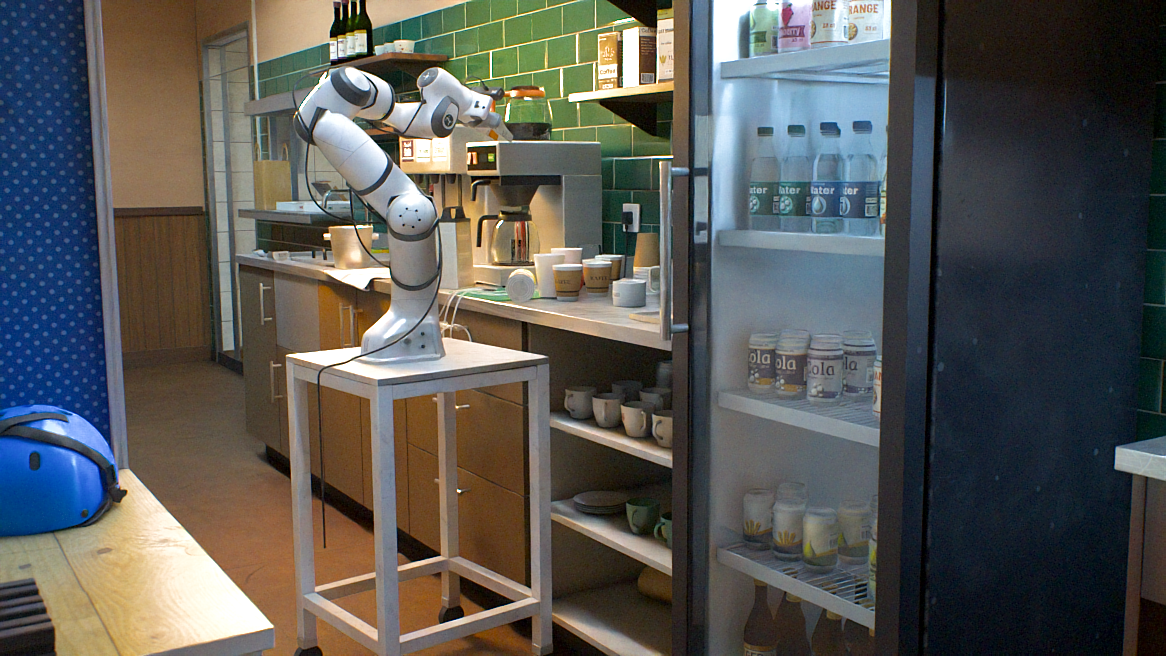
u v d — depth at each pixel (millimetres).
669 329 2194
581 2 3640
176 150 7602
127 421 5894
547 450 2744
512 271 3389
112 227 1745
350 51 4889
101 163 1731
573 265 3059
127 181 7459
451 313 3257
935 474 1826
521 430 2957
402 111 3067
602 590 3093
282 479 4726
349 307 3909
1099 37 1931
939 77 1747
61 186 1719
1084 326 1994
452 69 4444
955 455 1847
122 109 7397
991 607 1939
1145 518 1460
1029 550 1978
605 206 3612
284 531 4024
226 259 7710
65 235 1729
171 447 5310
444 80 3018
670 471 3208
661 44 3040
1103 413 2051
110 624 1163
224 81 7578
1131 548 1479
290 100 5657
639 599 3025
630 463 3131
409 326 2662
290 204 5807
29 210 1700
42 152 1701
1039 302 1921
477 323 3123
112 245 1747
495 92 3149
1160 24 2053
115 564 1346
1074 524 2040
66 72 1706
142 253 7553
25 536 1455
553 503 2991
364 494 3951
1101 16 1928
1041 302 1924
